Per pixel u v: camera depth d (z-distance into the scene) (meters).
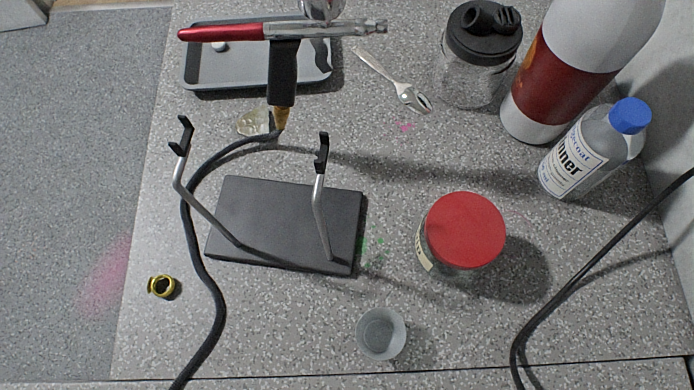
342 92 0.493
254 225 0.420
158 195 0.444
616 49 0.313
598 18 0.301
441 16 0.538
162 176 0.452
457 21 0.415
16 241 1.361
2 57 1.657
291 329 0.392
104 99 1.574
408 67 0.507
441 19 0.536
